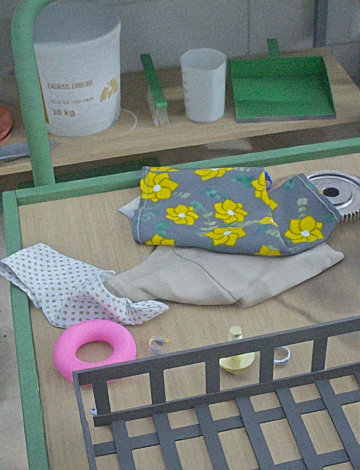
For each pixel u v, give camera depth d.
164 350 0.790
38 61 1.984
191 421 0.724
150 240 0.896
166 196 0.959
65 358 0.759
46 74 2.001
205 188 0.946
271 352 0.715
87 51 1.962
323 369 0.744
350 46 2.531
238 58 2.405
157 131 2.122
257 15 2.405
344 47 2.529
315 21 2.406
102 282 0.841
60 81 2.004
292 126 2.132
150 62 2.267
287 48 2.491
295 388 0.748
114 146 2.078
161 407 0.725
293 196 0.924
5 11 2.238
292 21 2.439
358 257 0.879
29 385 0.746
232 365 0.751
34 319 0.827
